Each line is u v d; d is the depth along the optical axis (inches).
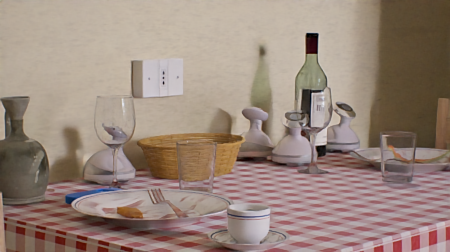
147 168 85.59
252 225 56.30
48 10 78.05
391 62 112.20
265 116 91.32
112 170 76.62
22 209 67.81
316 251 56.79
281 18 98.05
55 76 79.07
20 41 76.43
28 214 66.20
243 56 94.58
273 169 85.65
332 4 103.65
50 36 78.40
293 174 83.16
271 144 91.03
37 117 78.16
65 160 80.48
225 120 93.54
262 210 56.46
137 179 80.07
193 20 89.45
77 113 80.95
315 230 62.18
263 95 97.10
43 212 66.89
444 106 102.98
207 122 91.84
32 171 68.76
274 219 65.32
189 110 90.04
